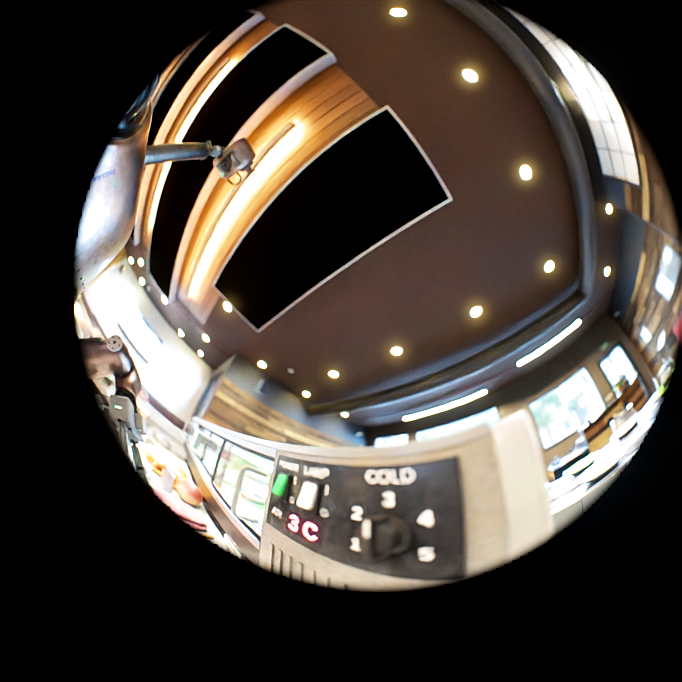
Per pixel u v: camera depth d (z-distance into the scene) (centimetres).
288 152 130.4
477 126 113.7
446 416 382.8
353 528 6.2
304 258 156.9
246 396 257.7
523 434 7.7
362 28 53.6
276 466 15.3
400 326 234.6
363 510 7.8
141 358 164.5
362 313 224.8
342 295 211.9
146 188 99.3
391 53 76.3
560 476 71.7
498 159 128.1
